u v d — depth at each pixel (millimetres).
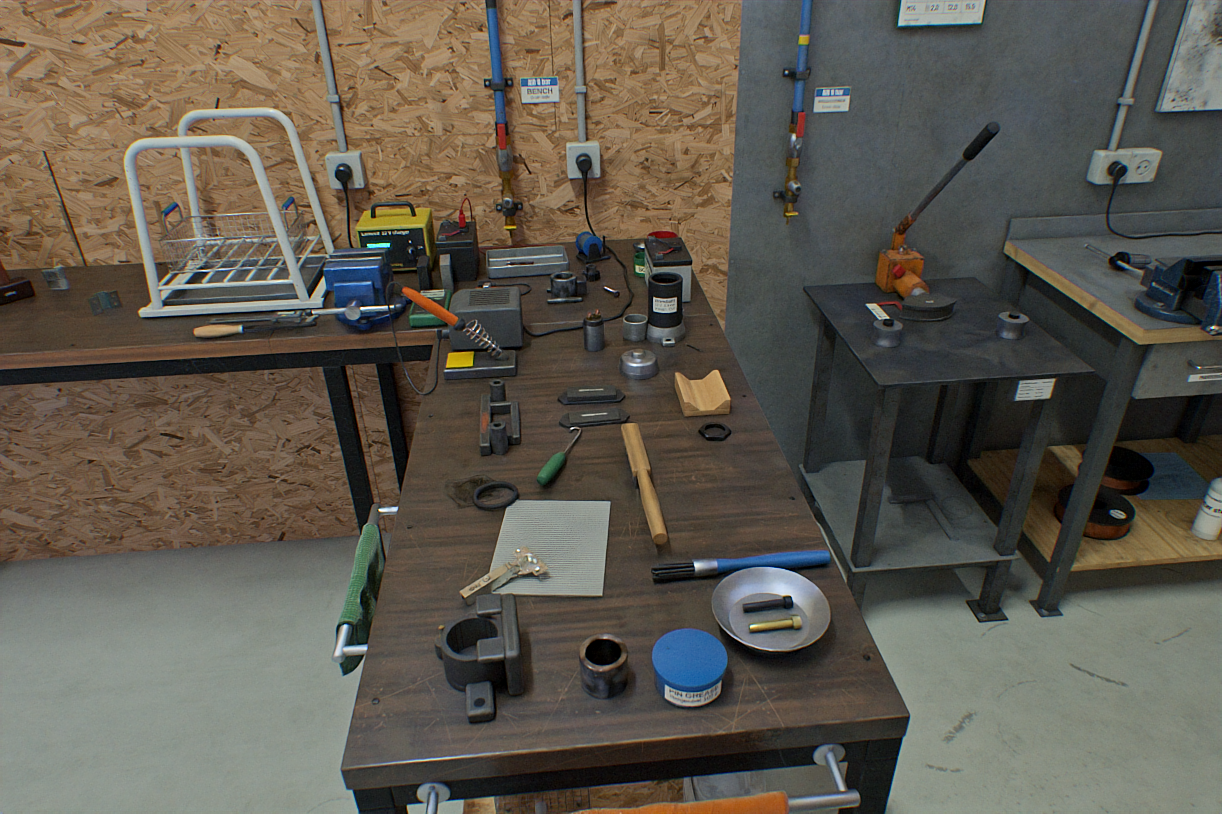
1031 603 2352
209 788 1897
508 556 1112
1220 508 2264
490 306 1618
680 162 2168
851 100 2129
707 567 1063
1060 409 2696
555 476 1278
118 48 1910
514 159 2123
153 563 2580
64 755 1981
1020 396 1897
